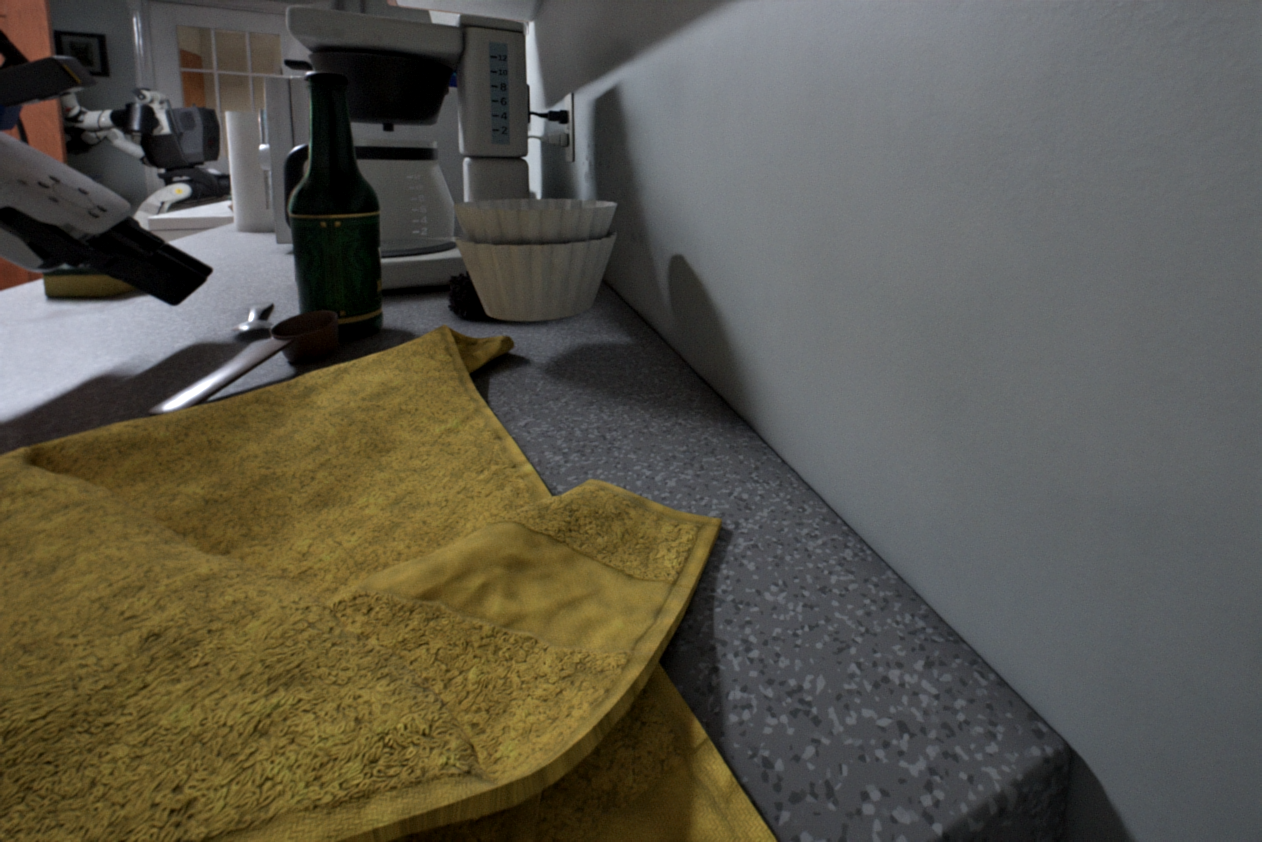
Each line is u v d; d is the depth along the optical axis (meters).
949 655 0.186
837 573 0.222
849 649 0.188
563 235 0.413
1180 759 0.136
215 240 0.967
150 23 3.659
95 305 0.560
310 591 0.202
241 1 3.815
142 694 0.134
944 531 0.204
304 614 0.156
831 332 0.266
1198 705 0.132
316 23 0.567
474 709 0.153
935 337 0.205
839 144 0.255
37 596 0.162
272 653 0.143
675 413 0.357
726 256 0.375
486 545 0.204
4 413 0.336
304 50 3.997
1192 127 0.130
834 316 0.263
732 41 0.356
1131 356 0.143
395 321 0.535
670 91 0.471
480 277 0.414
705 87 0.400
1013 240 0.174
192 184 3.005
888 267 0.227
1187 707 0.134
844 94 0.251
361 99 0.626
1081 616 0.158
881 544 0.237
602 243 0.442
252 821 0.111
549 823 0.134
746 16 0.337
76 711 0.129
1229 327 0.124
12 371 0.398
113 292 0.600
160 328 0.498
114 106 3.601
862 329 0.244
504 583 0.193
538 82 1.406
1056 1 0.159
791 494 0.274
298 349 0.420
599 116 0.739
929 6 0.203
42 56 2.400
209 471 0.253
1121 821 0.149
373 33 0.592
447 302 0.606
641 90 0.552
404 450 0.296
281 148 0.849
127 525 0.196
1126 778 0.148
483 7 1.321
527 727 0.148
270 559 0.217
